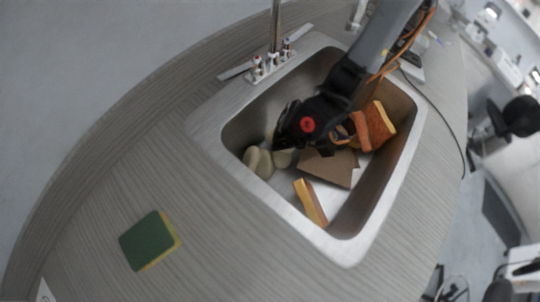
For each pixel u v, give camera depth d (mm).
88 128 236
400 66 466
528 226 947
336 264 269
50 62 121
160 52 276
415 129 385
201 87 400
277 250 277
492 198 1253
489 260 979
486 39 922
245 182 316
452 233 1127
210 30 328
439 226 294
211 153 334
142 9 193
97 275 224
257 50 461
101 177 295
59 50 124
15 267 112
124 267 241
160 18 228
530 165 795
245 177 320
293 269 265
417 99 430
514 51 708
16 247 123
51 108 155
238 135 433
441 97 453
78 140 227
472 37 874
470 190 1292
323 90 318
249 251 274
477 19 768
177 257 261
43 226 188
